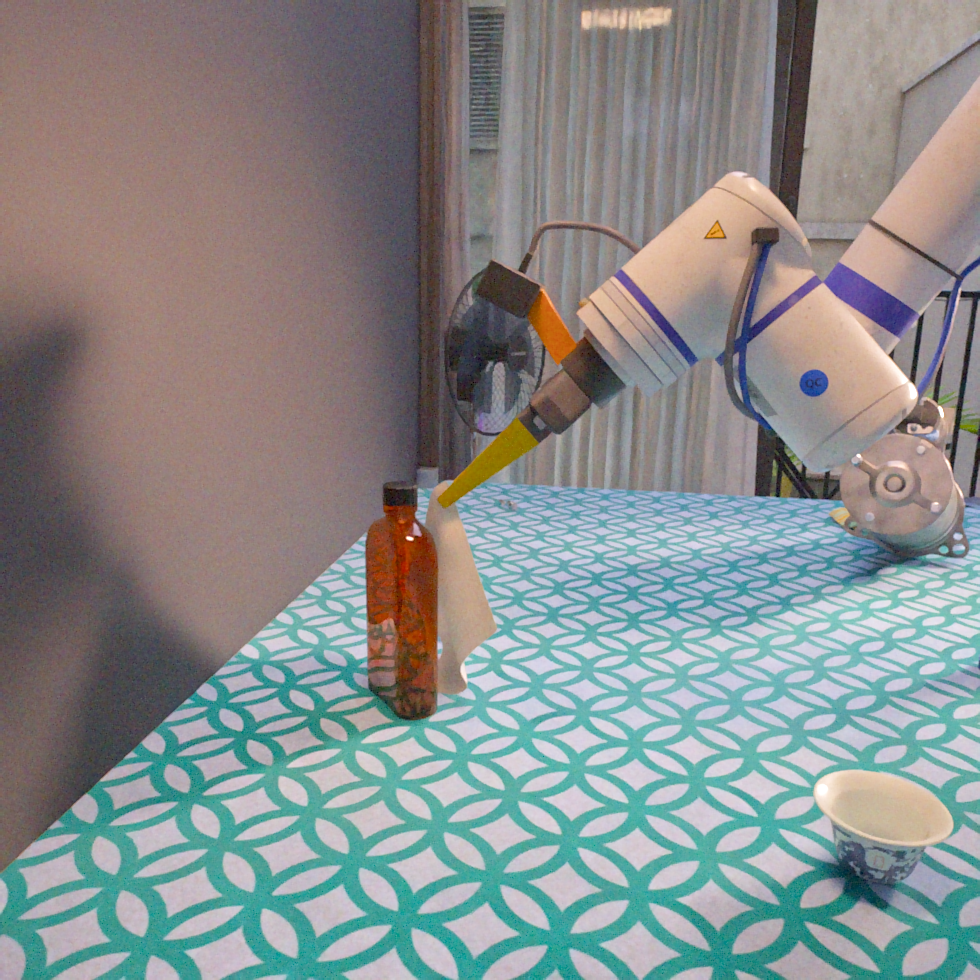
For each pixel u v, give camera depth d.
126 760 0.705
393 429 1.497
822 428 0.647
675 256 0.658
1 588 0.555
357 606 1.054
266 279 0.937
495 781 0.685
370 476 1.372
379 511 1.436
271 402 0.968
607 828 0.628
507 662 0.903
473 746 0.736
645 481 2.480
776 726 0.780
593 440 2.592
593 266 2.381
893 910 0.549
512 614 1.037
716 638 0.976
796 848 0.609
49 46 0.572
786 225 0.637
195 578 0.813
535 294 0.687
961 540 1.249
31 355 0.571
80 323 0.621
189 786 0.670
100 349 0.646
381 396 1.411
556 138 2.304
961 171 0.693
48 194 0.579
